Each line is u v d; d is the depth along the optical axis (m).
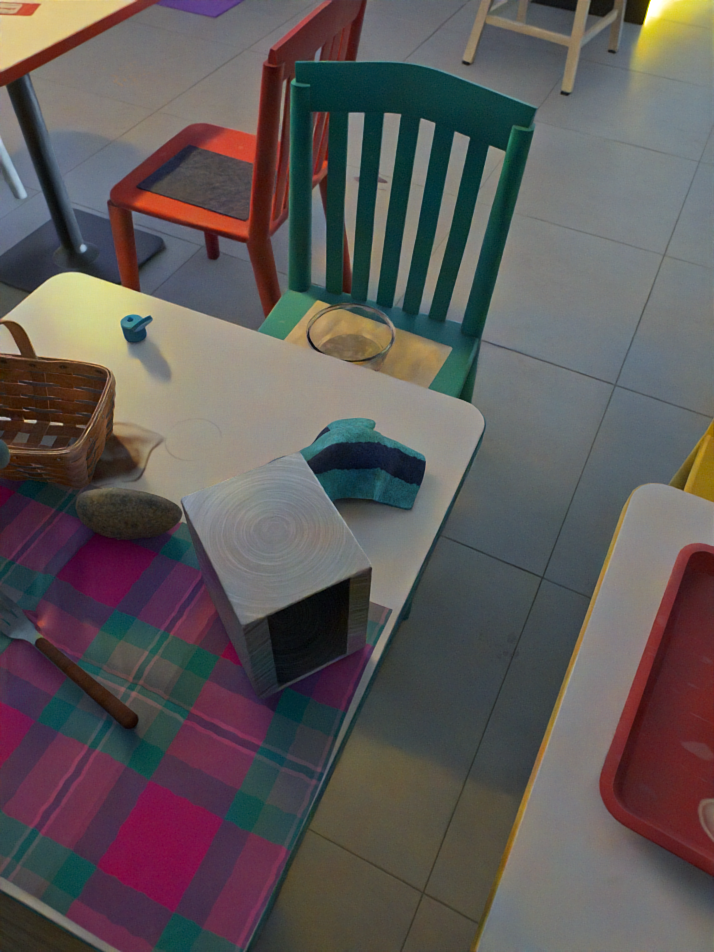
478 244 2.288
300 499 0.562
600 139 2.734
